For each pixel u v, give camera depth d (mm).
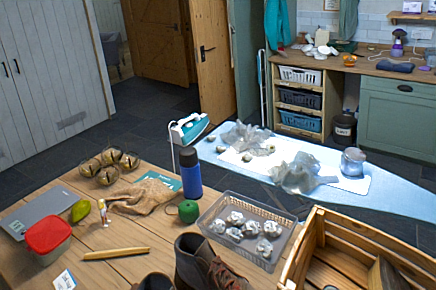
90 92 3454
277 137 1726
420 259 938
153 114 3733
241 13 3157
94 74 3464
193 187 1310
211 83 3219
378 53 2908
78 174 1545
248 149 1635
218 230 1148
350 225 1023
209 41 3100
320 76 2844
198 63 3032
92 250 1146
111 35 5237
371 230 988
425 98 2378
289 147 1631
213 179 2592
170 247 1127
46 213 1299
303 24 3378
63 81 3195
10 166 2891
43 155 3053
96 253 1115
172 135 1715
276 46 2900
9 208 1370
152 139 3221
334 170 1436
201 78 3082
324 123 2928
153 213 1279
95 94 3506
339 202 1255
